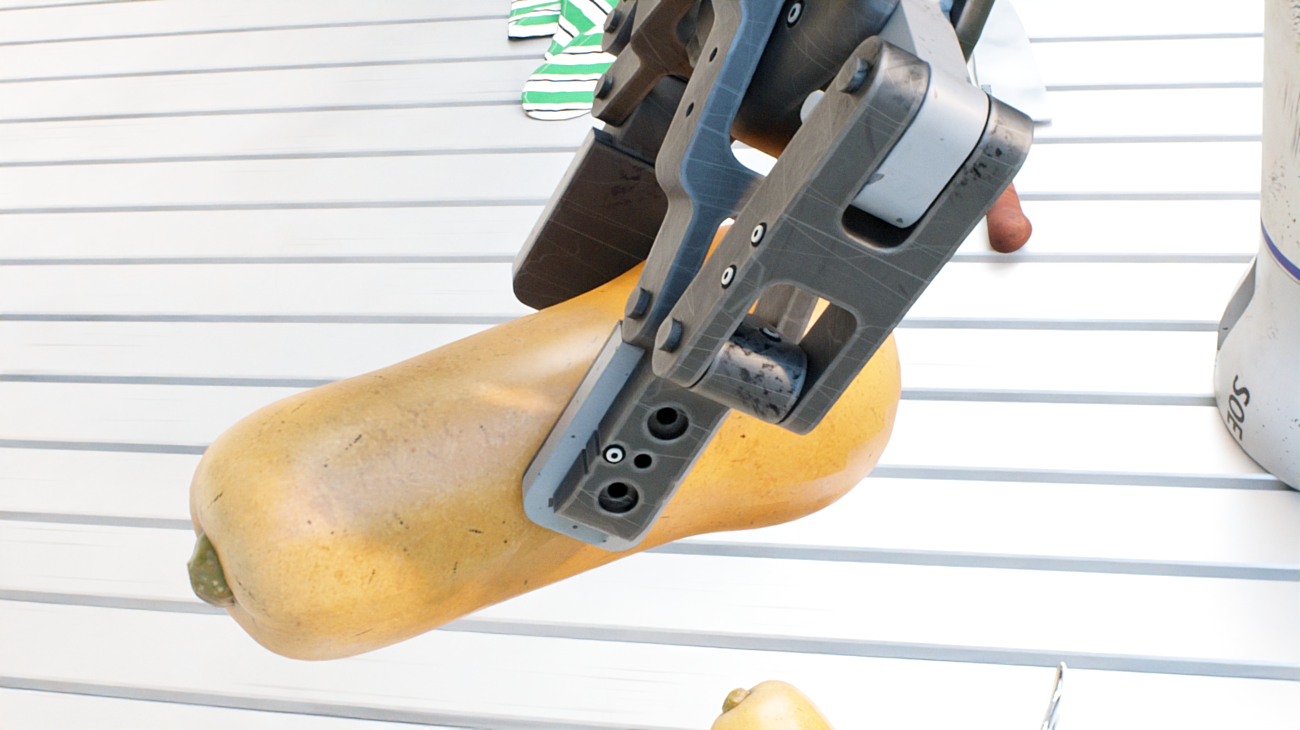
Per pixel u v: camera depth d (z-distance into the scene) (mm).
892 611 876
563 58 1297
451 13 1403
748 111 278
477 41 1363
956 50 249
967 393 983
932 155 236
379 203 1230
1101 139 1131
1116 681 820
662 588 916
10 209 1317
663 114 341
